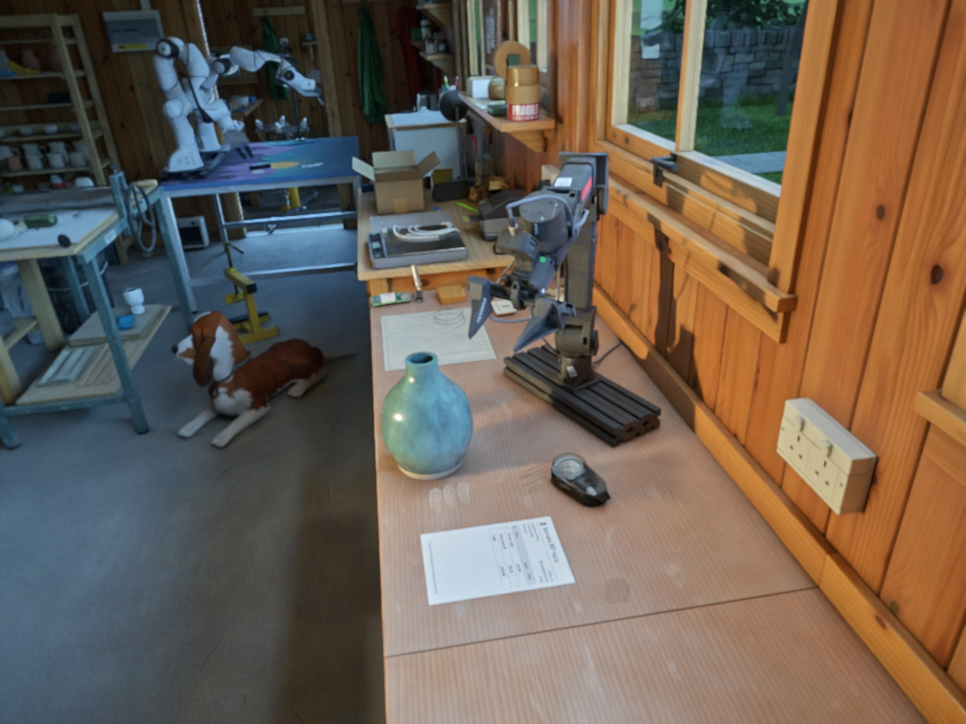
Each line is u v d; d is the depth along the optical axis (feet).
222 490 8.713
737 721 2.584
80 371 10.396
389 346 5.637
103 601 7.115
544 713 2.650
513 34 8.983
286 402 10.644
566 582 3.245
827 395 3.021
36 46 16.096
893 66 2.430
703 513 3.637
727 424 3.990
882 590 2.807
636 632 2.970
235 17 23.232
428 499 3.848
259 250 17.781
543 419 4.539
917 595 2.611
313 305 14.196
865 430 2.799
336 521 8.075
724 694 2.687
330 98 17.544
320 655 6.387
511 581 3.267
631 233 5.184
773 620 2.994
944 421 2.254
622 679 2.767
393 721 2.649
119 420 10.389
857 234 2.713
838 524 3.049
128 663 6.406
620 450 4.184
